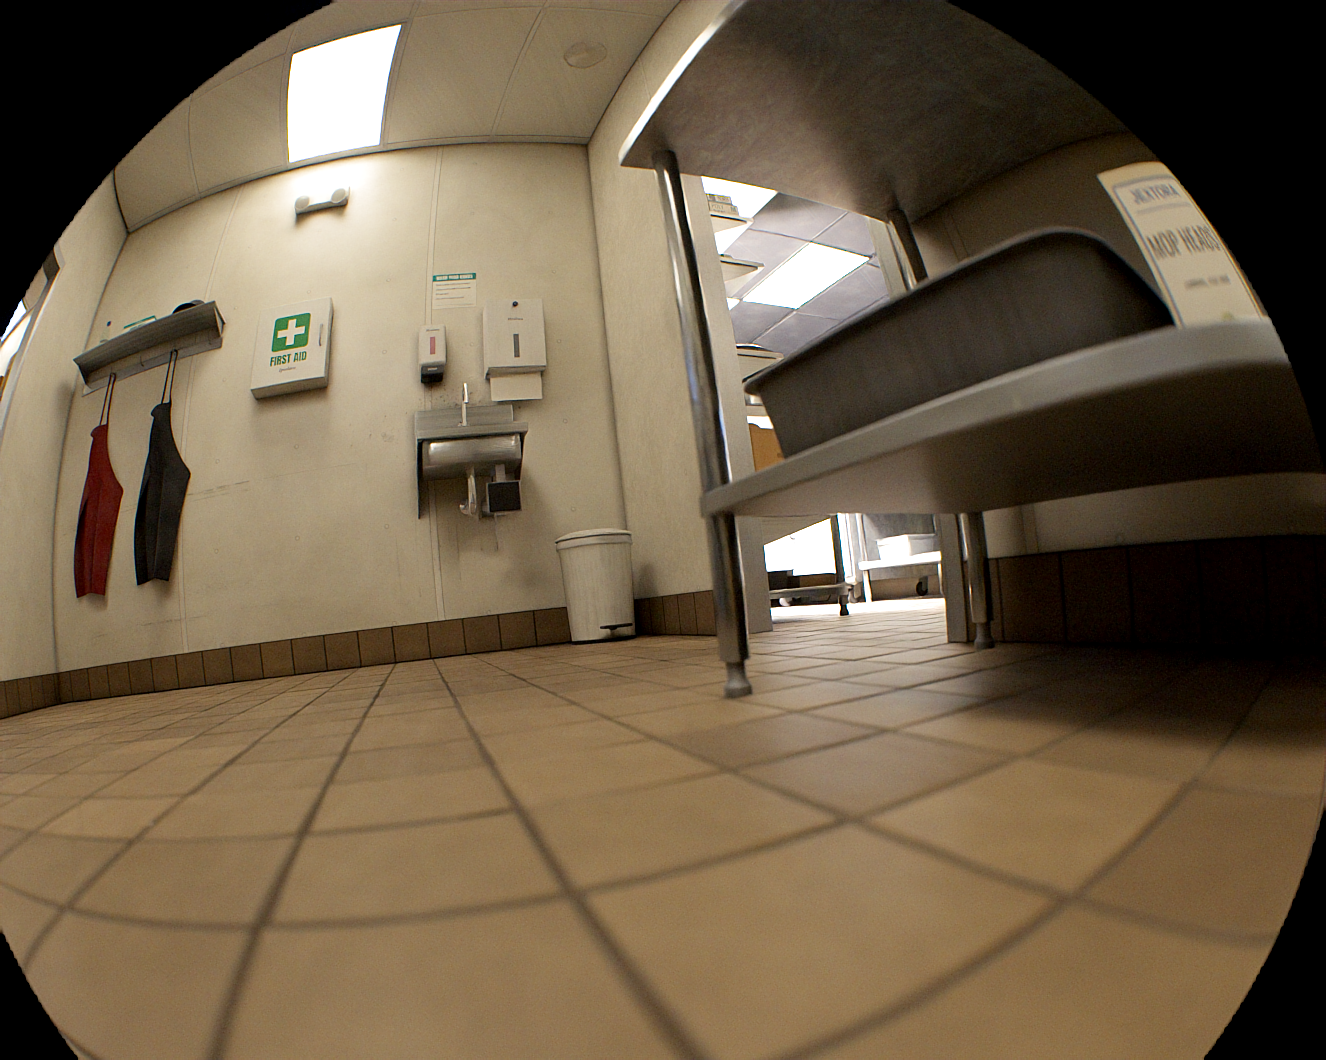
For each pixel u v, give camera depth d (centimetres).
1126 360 25.8
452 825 41.3
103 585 207.2
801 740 55.7
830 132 72.8
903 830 31.3
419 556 266.8
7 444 122.6
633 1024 17.9
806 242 424.8
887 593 487.6
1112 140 38.7
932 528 422.8
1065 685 59.5
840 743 53.1
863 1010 16.7
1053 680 63.9
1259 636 49.1
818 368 65.7
